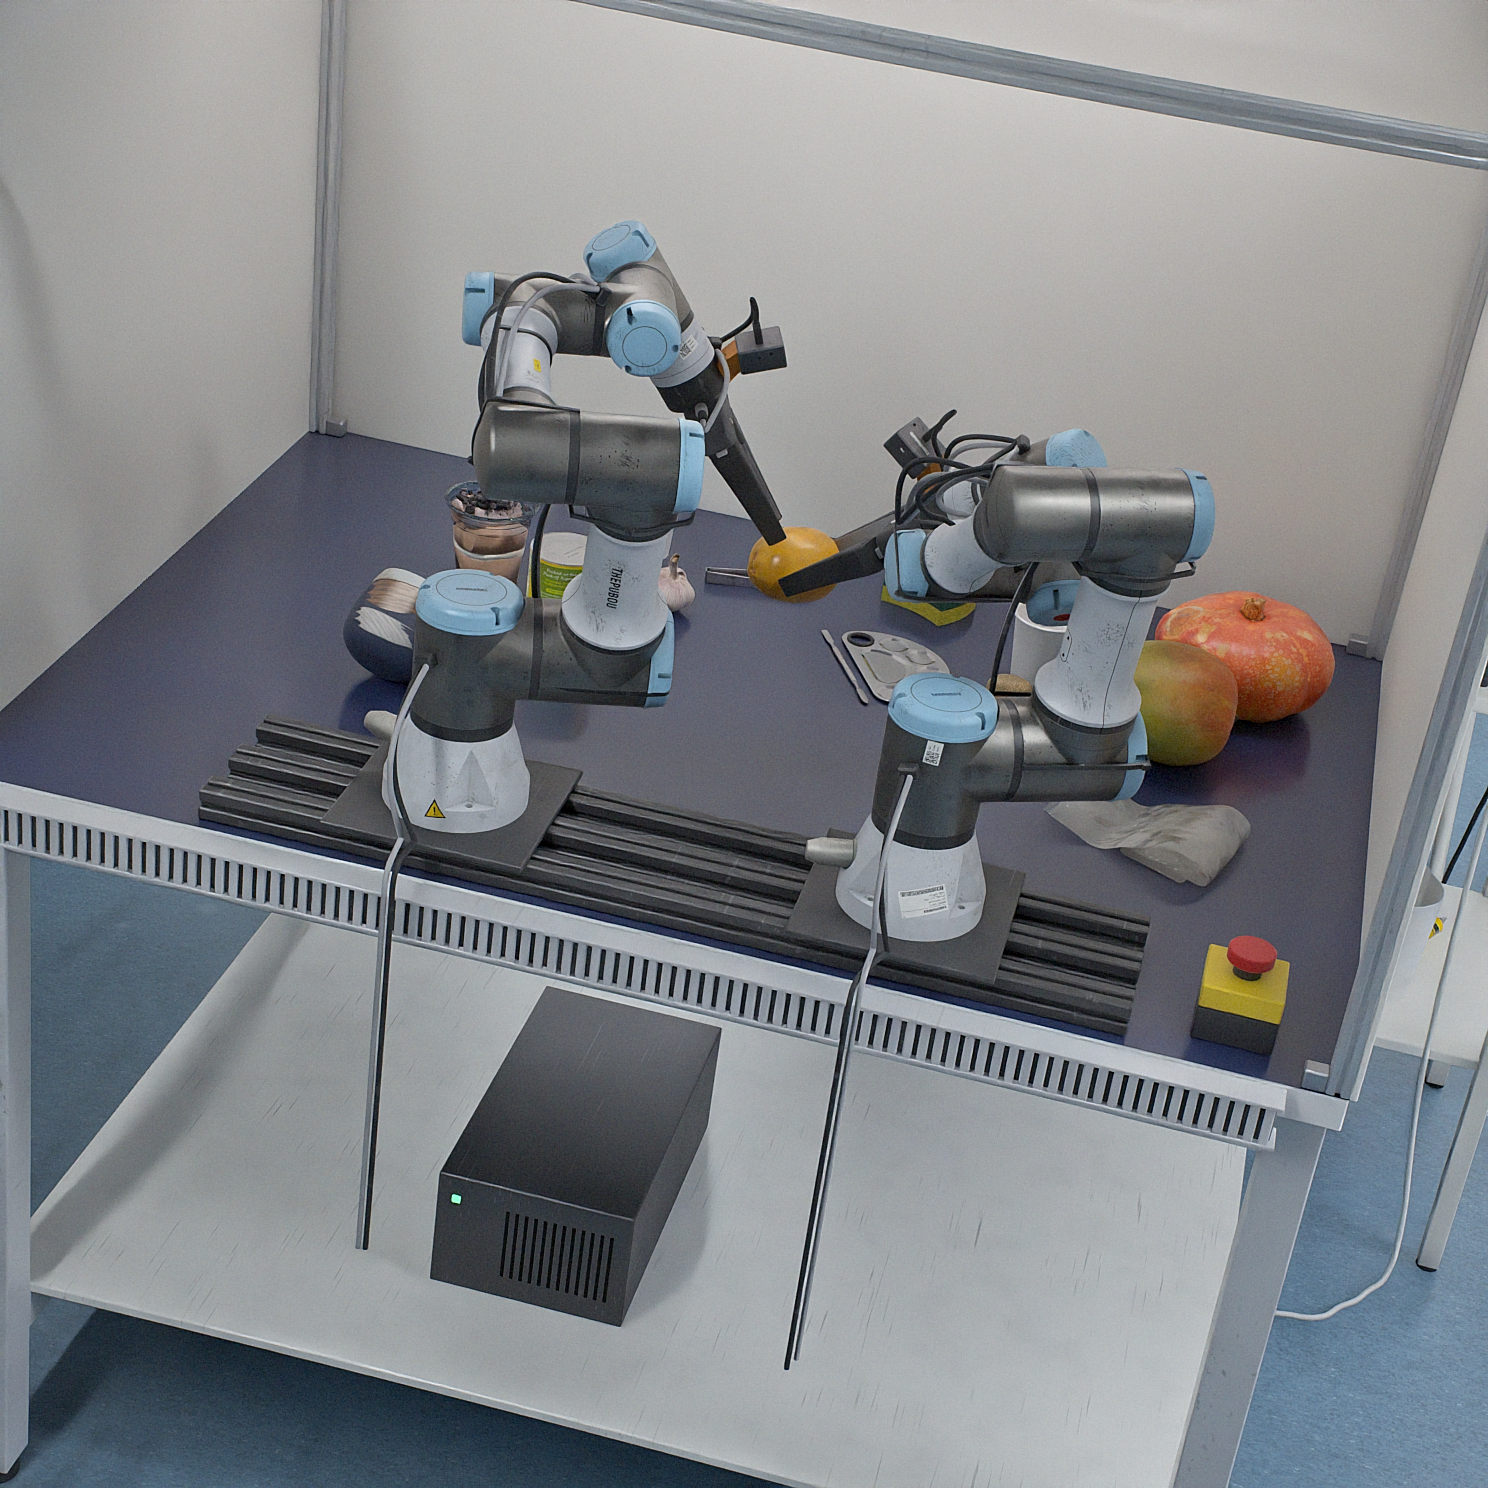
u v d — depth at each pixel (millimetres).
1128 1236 2993
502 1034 3171
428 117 2911
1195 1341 2856
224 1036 3104
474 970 3278
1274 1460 3057
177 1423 2897
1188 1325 2877
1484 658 1994
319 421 3092
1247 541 2920
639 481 2088
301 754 2444
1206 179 2749
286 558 2811
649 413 3012
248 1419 2913
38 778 2376
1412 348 2781
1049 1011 2241
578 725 2580
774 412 2976
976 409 2920
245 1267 2772
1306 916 2442
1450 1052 3250
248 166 2756
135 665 2573
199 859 2321
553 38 2838
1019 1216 2998
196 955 3639
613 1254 2716
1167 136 2738
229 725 2497
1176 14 2681
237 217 2756
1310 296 2780
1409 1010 3319
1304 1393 3160
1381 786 2573
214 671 2582
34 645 2507
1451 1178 3313
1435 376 2790
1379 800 2560
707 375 2384
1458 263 2731
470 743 2293
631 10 1915
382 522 2916
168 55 2513
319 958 3261
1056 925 2350
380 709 2558
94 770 2399
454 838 2306
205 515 2848
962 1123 3133
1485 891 3578
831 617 2854
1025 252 2827
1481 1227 3478
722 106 2829
